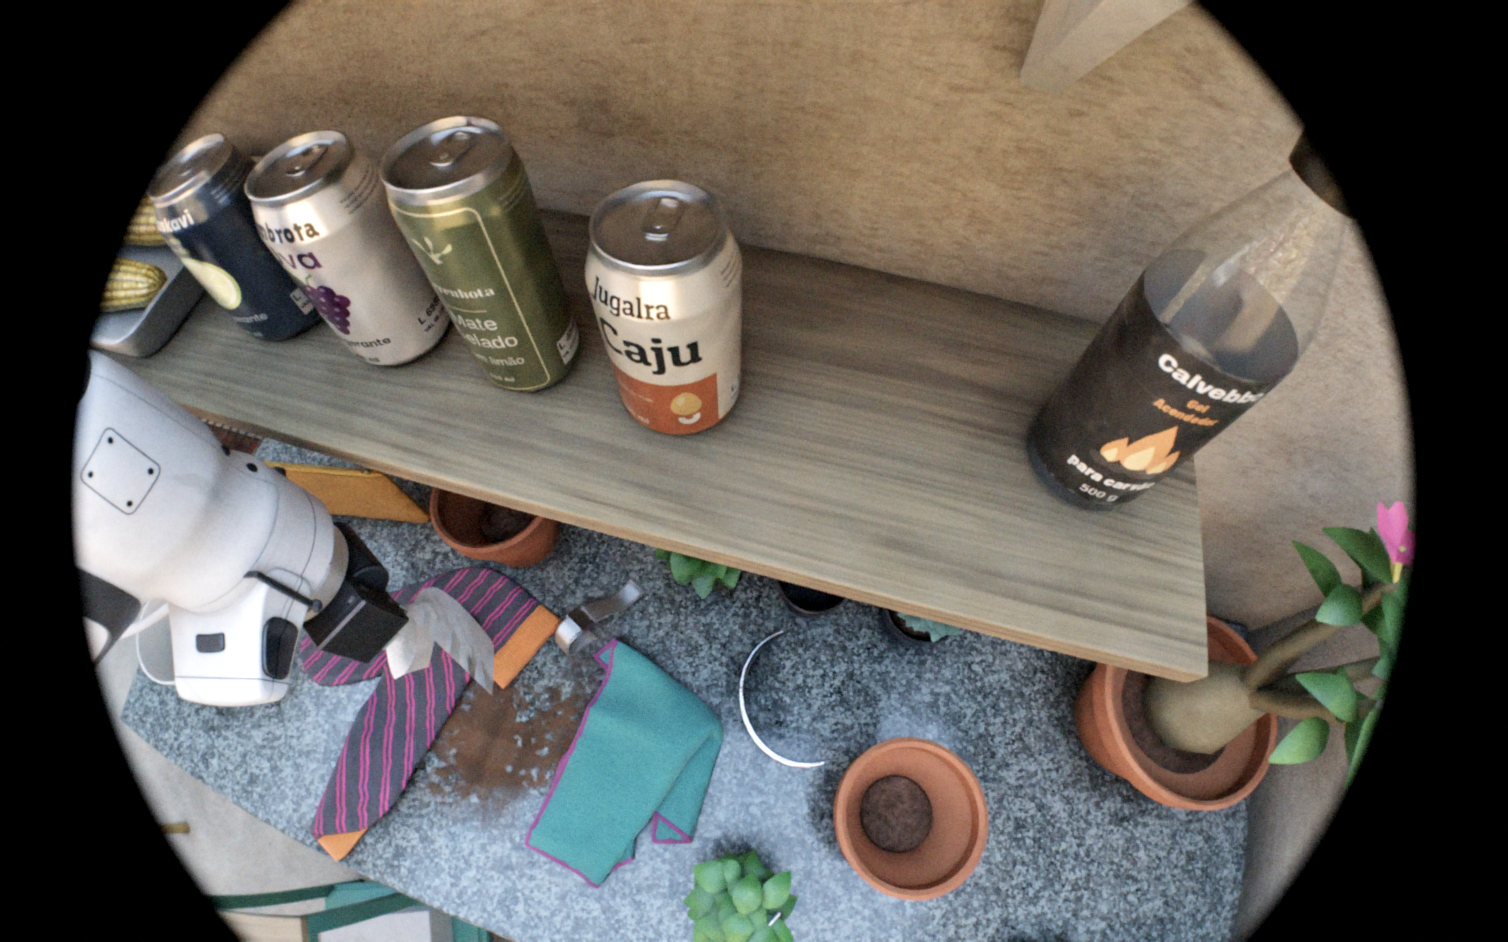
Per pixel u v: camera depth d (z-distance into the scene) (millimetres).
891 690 619
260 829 1252
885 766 519
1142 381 217
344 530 369
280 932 585
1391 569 271
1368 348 293
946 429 316
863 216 340
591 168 359
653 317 225
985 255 339
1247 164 241
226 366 335
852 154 307
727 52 275
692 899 450
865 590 275
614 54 288
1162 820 554
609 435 312
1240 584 577
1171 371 204
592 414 318
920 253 351
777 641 641
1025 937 510
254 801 550
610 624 648
